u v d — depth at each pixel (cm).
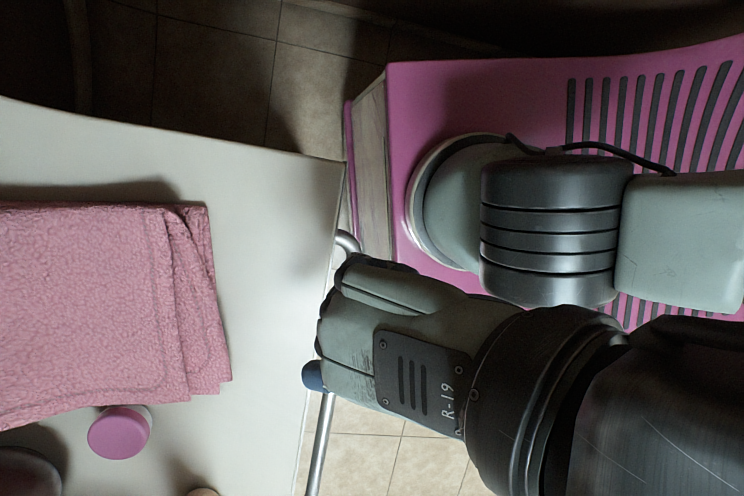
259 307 29.3
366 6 95.0
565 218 31.2
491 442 10.5
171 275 25.5
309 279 29.3
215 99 103.5
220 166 26.2
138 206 23.4
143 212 23.4
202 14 97.7
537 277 33.4
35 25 81.3
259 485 33.6
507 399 10.3
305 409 32.5
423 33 104.1
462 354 12.9
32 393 24.8
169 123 103.3
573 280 32.5
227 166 26.3
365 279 15.7
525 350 10.6
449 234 47.2
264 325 29.7
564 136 56.5
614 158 32.9
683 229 27.8
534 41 96.2
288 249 28.4
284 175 27.0
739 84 58.3
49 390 25.2
